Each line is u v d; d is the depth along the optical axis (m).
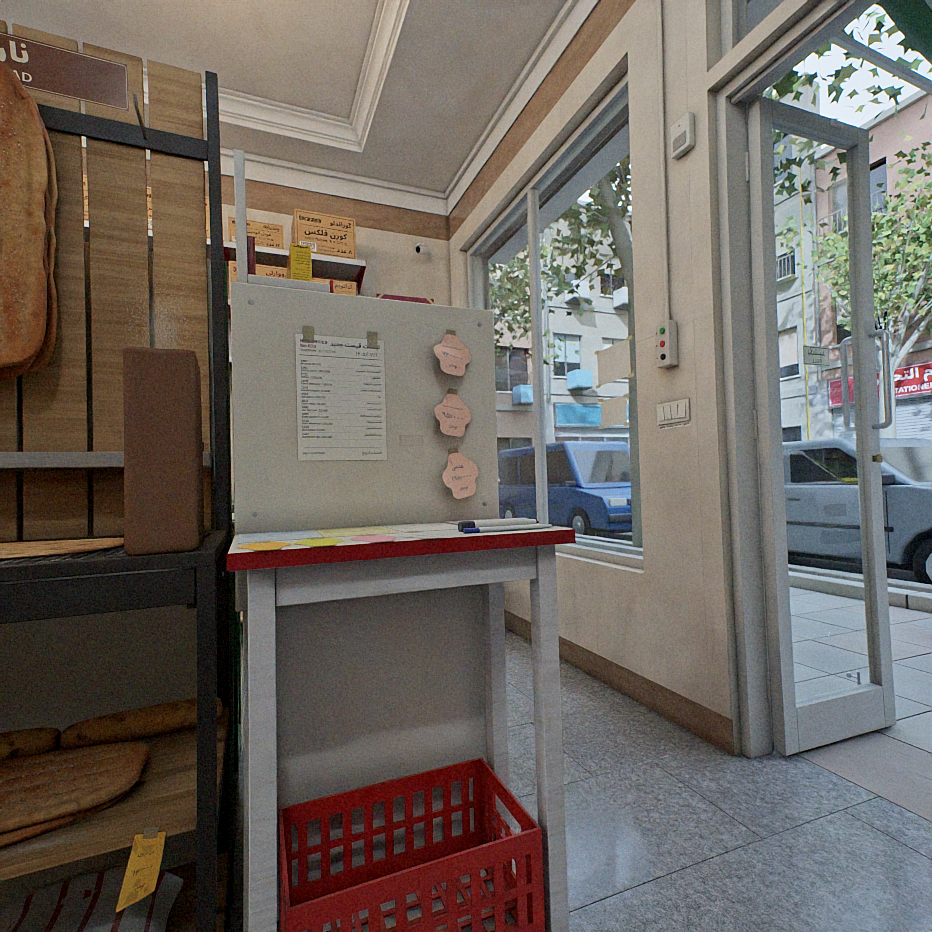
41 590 0.706
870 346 2.021
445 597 0.965
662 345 2.003
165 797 0.847
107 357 1.129
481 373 0.995
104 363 1.127
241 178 0.860
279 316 0.861
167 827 0.771
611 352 2.513
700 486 1.909
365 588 0.674
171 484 0.774
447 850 0.910
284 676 0.857
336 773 0.883
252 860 0.610
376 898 0.661
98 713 1.146
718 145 1.873
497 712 0.927
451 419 0.941
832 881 1.259
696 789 1.619
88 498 1.112
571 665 2.701
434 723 0.949
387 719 0.918
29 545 0.885
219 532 1.120
